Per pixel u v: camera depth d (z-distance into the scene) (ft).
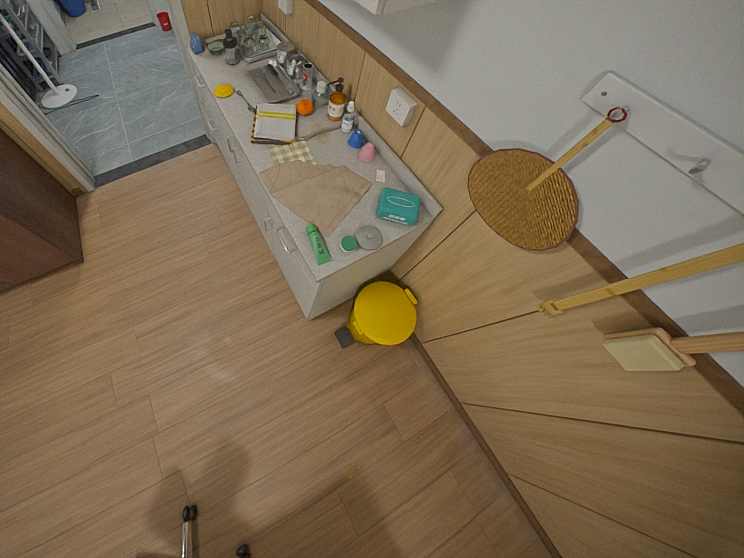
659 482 1.964
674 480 1.863
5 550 3.619
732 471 1.548
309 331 5.196
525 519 3.713
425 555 3.570
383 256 3.618
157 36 10.489
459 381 4.112
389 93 3.234
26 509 3.858
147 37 10.480
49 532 3.730
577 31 1.546
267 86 4.529
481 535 3.650
